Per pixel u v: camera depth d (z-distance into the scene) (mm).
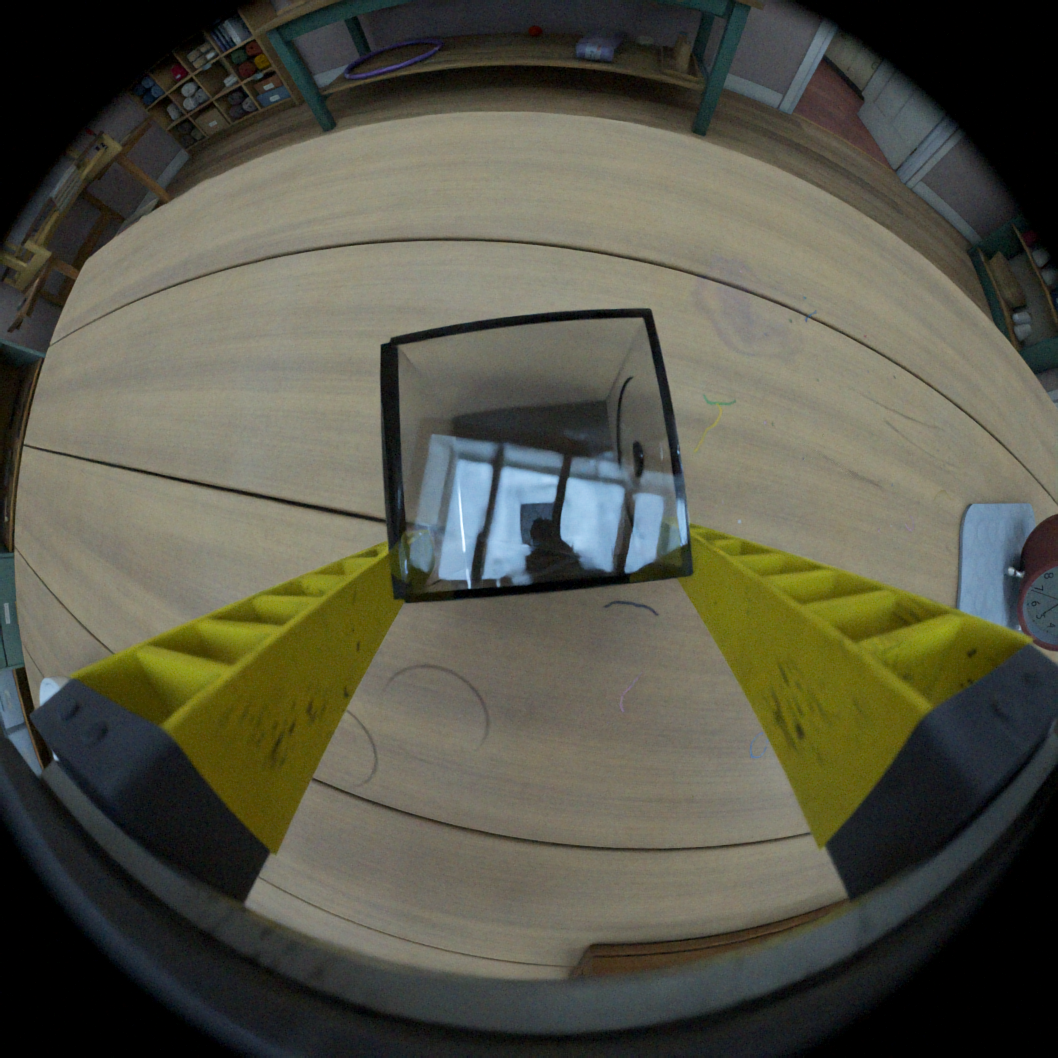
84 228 652
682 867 162
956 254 762
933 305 149
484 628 170
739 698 162
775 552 72
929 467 153
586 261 168
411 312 173
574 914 165
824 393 159
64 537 198
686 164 164
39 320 658
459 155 173
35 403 216
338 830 175
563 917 166
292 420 177
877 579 156
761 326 162
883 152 763
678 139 164
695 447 164
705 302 164
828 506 159
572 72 910
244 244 183
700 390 164
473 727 170
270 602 65
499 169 171
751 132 858
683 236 164
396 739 172
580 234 168
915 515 154
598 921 164
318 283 177
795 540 161
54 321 779
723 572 72
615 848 167
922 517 153
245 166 188
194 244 189
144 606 186
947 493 151
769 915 155
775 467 162
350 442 174
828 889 151
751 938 144
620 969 137
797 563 66
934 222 770
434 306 172
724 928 157
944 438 151
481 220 172
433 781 171
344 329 176
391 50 737
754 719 161
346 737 174
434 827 171
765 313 162
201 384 183
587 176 168
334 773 175
